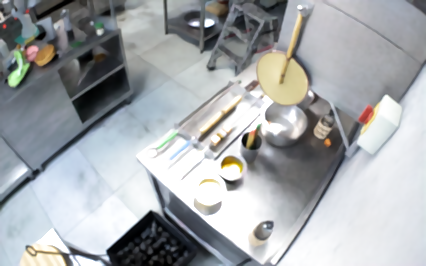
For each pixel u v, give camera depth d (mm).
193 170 1055
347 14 539
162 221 1506
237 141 1156
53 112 1632
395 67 520
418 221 189
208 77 2654
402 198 265
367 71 595
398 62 505
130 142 2113
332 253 388
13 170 1571
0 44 1395
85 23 1759
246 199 989
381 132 503
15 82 1271
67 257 772
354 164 728
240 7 2189
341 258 333
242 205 972
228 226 917
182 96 2467
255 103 1229
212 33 2841
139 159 1069
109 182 1874
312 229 686
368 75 600
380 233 265
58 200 1724
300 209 967
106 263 1366
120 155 2029
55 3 2532
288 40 730
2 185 1515
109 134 2147
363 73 609
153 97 2439
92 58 2021
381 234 260
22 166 1643
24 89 1308
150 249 1453
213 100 1296
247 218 940
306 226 803
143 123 2243
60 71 1912
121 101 2216
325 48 654
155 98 2433
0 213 1545
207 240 1383
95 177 1887
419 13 382
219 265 1555
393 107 494
